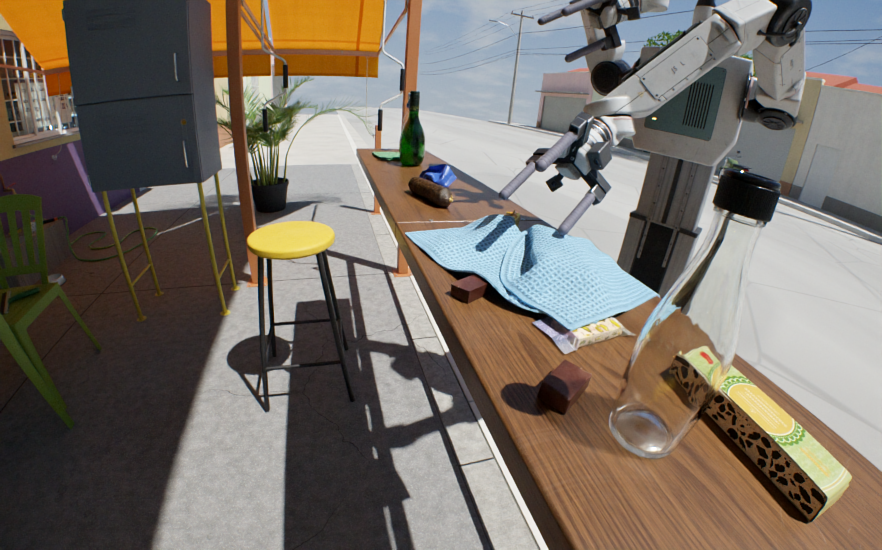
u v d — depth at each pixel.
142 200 3.953
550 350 0.355
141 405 1.297
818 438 0.247
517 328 0.386
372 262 2.742
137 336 1.687
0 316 0.837
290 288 2.297
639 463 0.236
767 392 0.305
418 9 1.807
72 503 0.862
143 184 1.485
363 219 3.635
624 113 0.554
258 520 0.985
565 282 0.431
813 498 0.179
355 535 0.993
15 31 1.752
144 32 1.188
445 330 0.404
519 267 0.515
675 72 0.508
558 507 0.206
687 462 0.236
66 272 2.202
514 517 1.086
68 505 0.851
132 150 1.398
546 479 0.225
